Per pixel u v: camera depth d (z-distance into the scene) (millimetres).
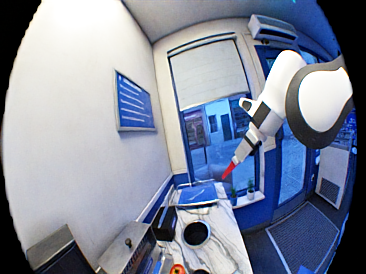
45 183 76
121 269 143
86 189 211
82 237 142
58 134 135
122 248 211
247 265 190
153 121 812
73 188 165
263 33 536
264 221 831
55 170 115
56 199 100
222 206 568
